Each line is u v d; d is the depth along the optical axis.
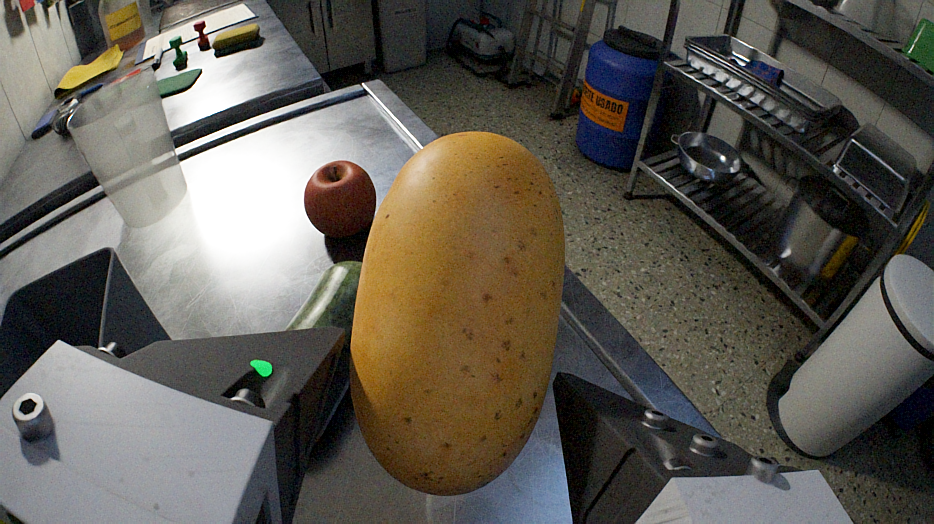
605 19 1.990
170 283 0.338
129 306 0.205
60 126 0.507
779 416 1.116
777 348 1.305
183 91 0.574
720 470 0.072
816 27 1.113
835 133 1.131
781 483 0.065
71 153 0.472
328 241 0.378
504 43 2.569
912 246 1.067
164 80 0.602
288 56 0.636
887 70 0.941
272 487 0.057
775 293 1.471
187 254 0.363
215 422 0.050
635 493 0.072
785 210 1.287
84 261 0.197
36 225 0.378
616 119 1.737
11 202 0.396
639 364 0.295
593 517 0.085
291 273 0.352
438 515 0.232
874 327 0.764
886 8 0.726
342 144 0.483
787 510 0.059
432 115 2.212
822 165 0.985
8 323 0.165
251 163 0.460
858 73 1.048
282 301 0.332
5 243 0.354
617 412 0.100
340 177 0.362
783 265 1.288
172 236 0.378
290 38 0.703
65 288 0.197
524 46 2.281
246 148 0.482
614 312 1.406
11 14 0.438
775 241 1.325
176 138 0.498
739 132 1.622
